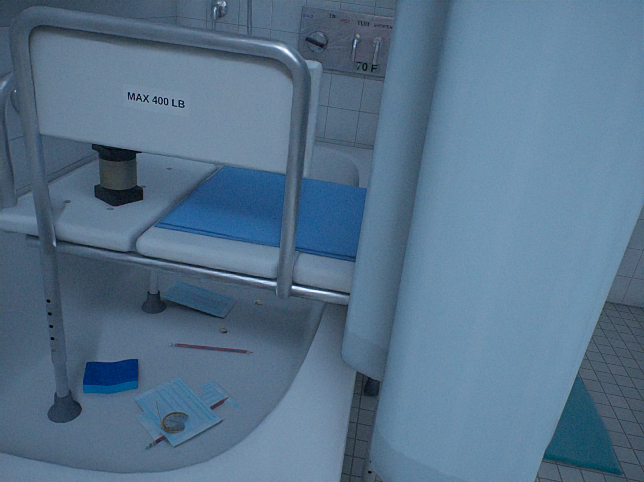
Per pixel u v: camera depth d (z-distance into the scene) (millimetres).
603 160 261
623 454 1248
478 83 269
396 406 368
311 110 670
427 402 351
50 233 807
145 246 809
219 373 1147
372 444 412
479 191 287
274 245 834
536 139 267
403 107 409
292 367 1179
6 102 798
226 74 668
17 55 682
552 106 259
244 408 1060
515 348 312
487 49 261
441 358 334
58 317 902
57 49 688
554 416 320
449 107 282
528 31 251
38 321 1120
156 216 901
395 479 390
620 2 235
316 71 650
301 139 673
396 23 399
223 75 669
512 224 286
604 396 1436
